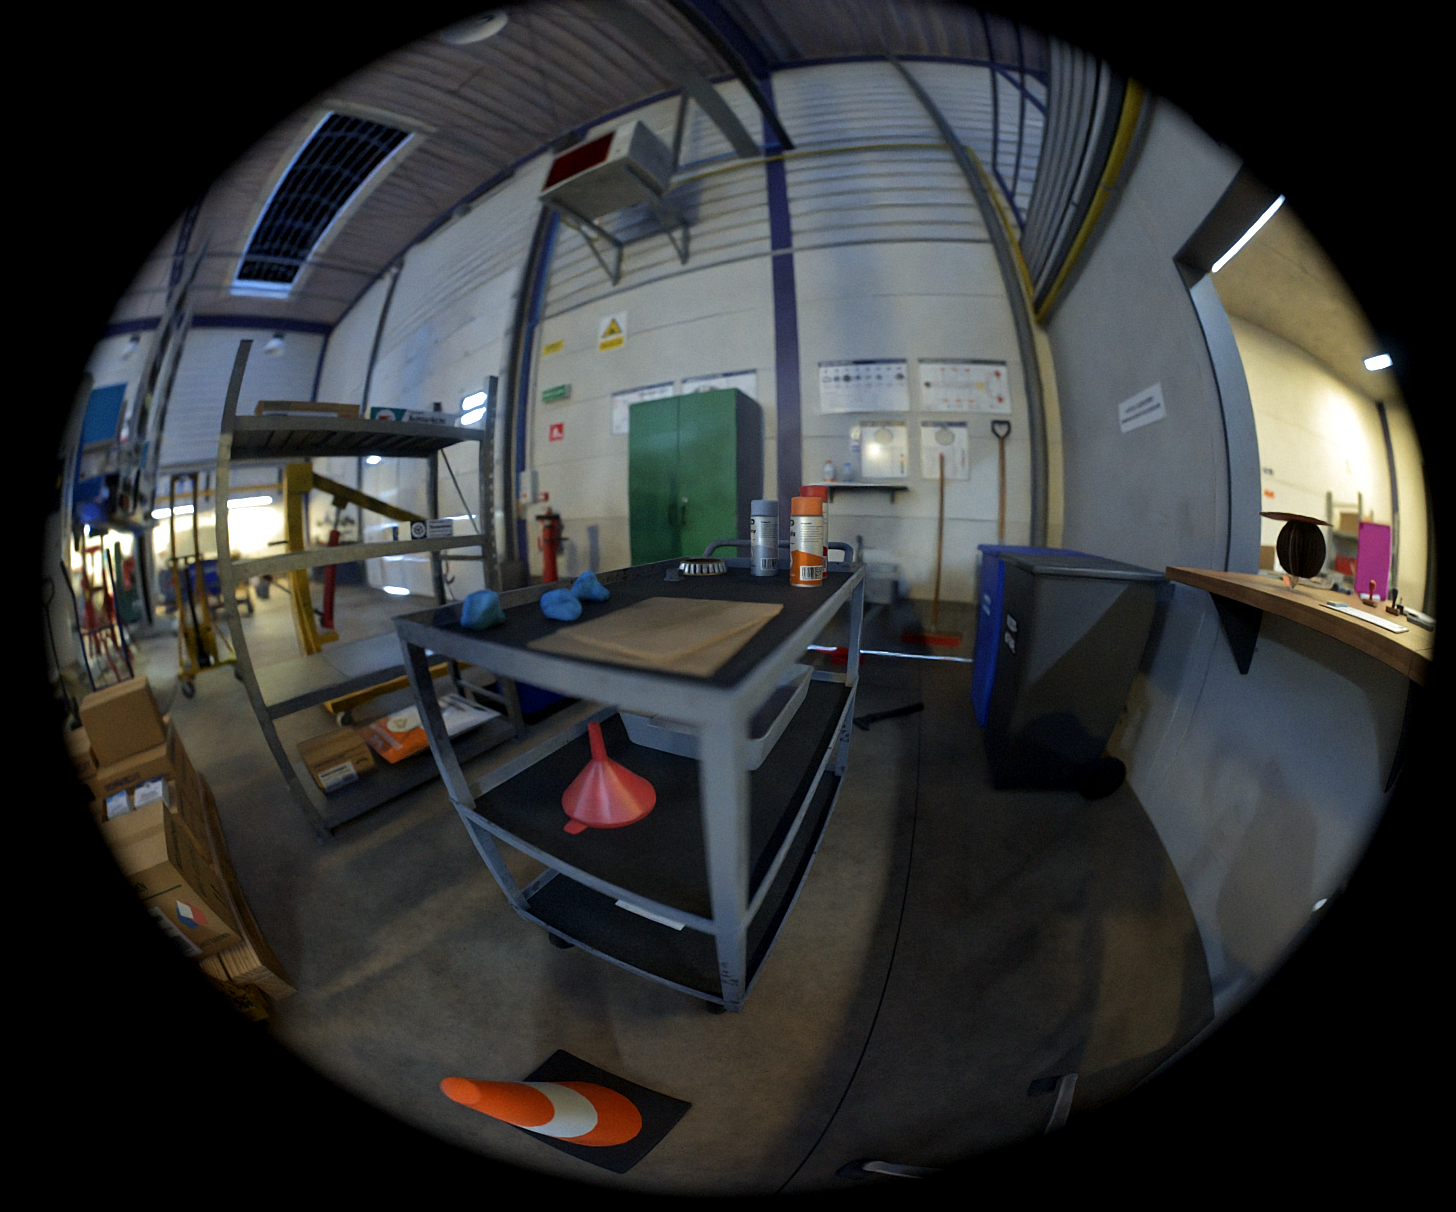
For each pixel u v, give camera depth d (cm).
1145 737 101.7
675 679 36.2
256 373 474.8
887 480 260.0
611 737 81.9
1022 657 112.0
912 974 53.7
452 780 50.1
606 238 273.4
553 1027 37.4
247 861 41.4
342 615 367.0
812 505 80.9
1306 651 31.8
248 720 117.6
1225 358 51.7
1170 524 100.7
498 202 344.6
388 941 45.7
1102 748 101.4
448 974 43.5
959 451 238.0
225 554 54.2
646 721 75.6
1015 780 115.7
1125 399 120.5
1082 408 169.3
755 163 223.4
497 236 354.5
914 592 266.8
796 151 210.6
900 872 89.8
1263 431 126.6
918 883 84.3
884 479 260.6
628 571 96.2
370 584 575.0
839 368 254.9
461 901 69.3
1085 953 42.0
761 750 69.5
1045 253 140.7
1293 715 31.8
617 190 205.5
